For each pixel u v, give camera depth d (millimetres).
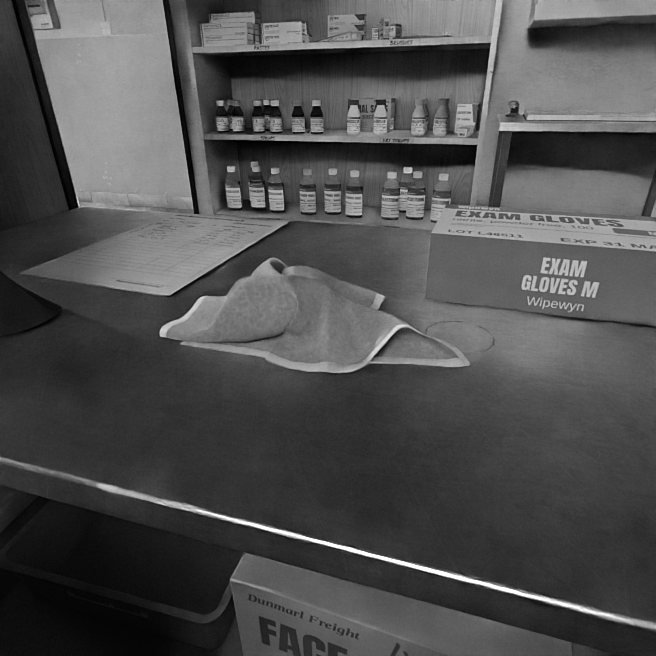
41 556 769
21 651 685
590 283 405
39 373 353
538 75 1710
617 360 359
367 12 1755
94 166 4131
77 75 3787
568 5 1401
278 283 372
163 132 3794
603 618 189
